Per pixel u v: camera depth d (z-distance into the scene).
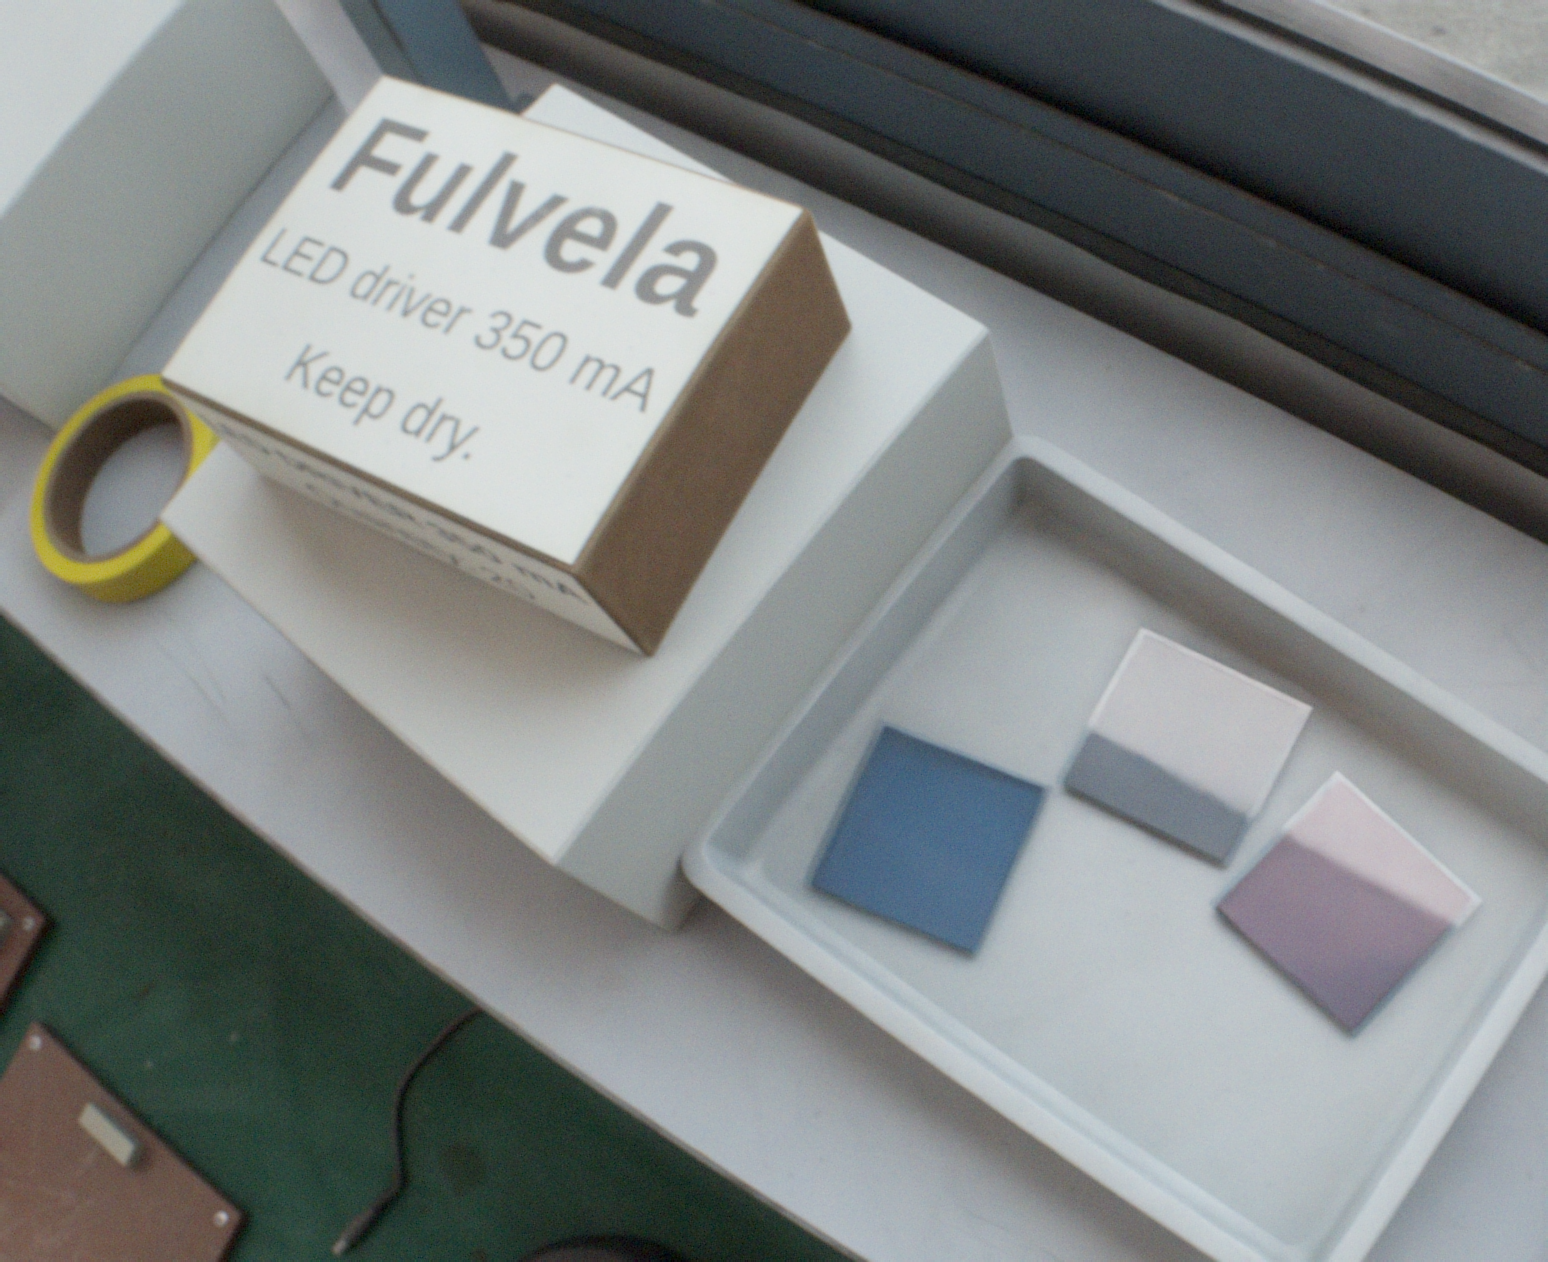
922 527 0.404
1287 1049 0.402
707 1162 0.385
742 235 0.317
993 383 0.391
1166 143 0.418
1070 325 0.470
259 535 0.341
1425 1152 0.369
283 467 0.323
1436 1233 0.392
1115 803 0.419
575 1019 0.393
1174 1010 0.403
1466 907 0.414
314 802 0.405
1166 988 0.405
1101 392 0.463
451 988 0.731
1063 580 0.439
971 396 0.384
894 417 0.361
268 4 0.434
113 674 0.412
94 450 0.427
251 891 0.737
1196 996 0.405
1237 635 0.436
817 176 0.508
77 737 0.754
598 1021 0.393
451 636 0.336
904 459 0.371
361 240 0.313
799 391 0.355
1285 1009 0.405
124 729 0.758
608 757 0.330
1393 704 0.418
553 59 0.519
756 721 0.378
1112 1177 0.363
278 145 0.473
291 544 0.340
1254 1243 0.382
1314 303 0.436
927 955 0.403
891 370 0.365
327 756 0.410
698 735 0.353
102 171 0.401
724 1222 0.707
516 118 0.326
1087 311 0.503
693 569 0.340
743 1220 0.708
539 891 0.403
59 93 0.385
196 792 0.751
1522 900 0.419
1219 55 0.373
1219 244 0.432
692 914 0.404
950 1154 0.390
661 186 0.321
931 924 0.402
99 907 0.724
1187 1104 0.396
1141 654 0.430
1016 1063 0.396
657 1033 0.393
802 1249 0.706
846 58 0.435
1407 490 0.459
